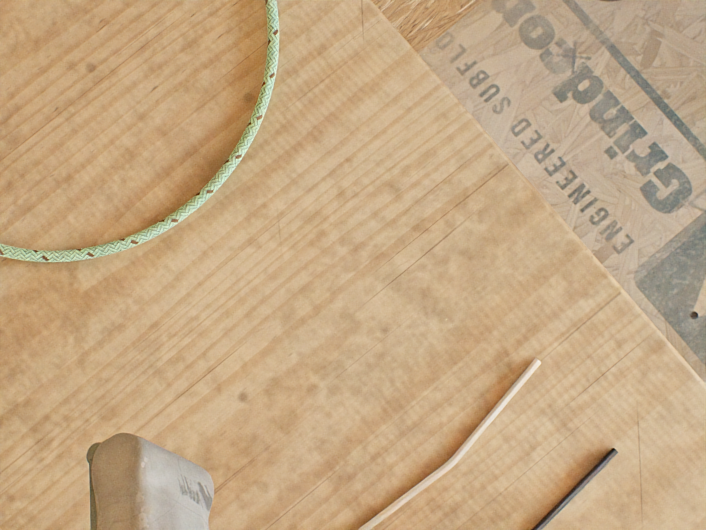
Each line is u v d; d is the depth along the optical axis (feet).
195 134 2.361
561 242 2.324
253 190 2.345
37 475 2.284
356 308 2.314
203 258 2.330
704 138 5.249
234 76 2.374
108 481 1.080
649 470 2.269
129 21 2.391
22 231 2.342
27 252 2.320
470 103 5.283
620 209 5.216
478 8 5.335
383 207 2.337
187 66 2.378
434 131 2.354
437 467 2.275
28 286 2.328
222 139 2.359
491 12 5.332
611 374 2.292
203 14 2.390
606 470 2.270
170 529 1.070
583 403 2.286
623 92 5.279
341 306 2.315
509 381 2.293
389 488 2.272
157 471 1.083
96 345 2.313
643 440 2.276
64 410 2.298
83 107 2.371
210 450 2.285
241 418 2.292
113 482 1.078
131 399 2.299
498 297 2.313
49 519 2.273
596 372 2.293
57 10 2.396
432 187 2.341
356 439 2.284
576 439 2.278
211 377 2.302
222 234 2.336
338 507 2.269
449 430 2.283
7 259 2.336
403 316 2.311
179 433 2.290
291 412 2.292
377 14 2.385
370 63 2.373
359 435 2.285
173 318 2.317
